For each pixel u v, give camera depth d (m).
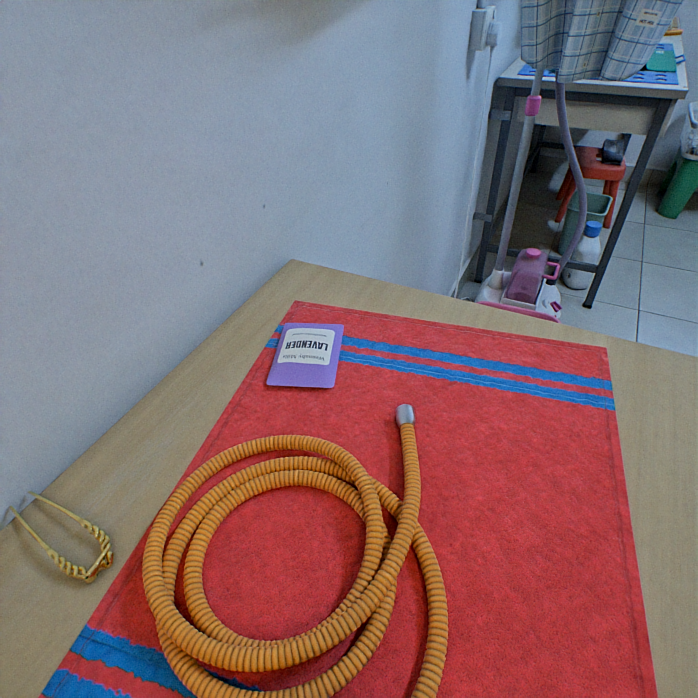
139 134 0.407
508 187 2.564
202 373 0.500
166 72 0.415
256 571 0.342
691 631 0.305
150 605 0.305
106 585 0.340
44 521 0.379
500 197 2.408
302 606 0.323
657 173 2.708
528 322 0.543
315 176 0.693
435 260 1.512
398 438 0.425
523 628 0.308
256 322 0.561
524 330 0.533
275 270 0.665
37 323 0.371
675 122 2.533
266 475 0.387
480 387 0.467
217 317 0.576
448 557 0.344
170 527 0.360
